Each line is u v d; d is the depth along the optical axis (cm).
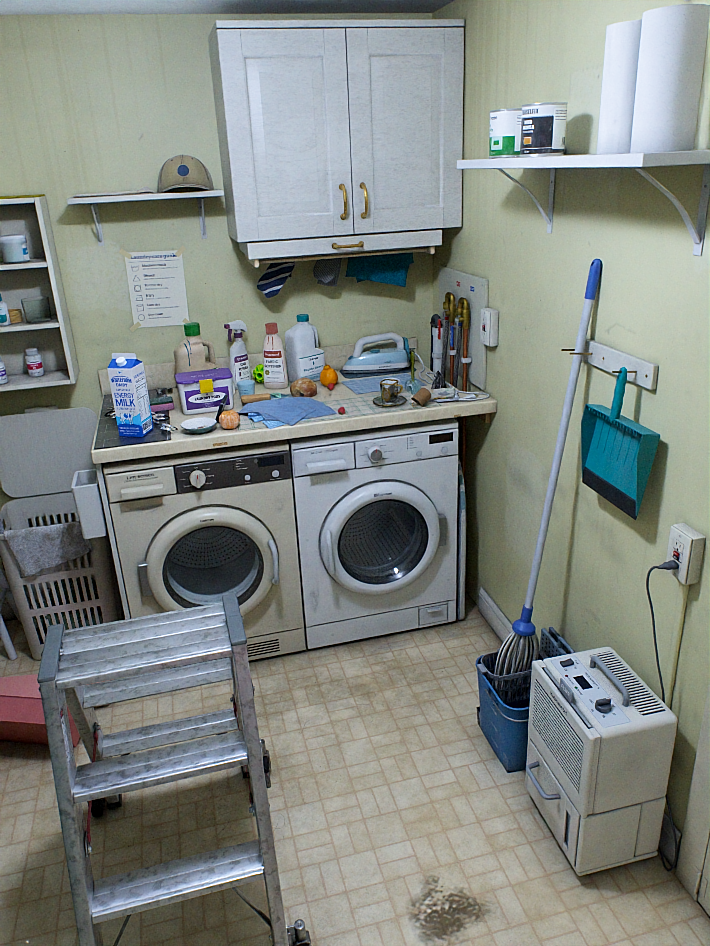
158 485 237.7
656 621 183.3
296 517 257.6
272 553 249.2
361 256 277.1
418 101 245.1
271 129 237.0
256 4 237.2
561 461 218.8
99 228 263.3
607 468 186.2
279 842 201.5
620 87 142.6
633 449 176.7
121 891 157.6
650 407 173.8
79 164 254.8
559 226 201.9
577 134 187.5
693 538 160.6
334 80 236.3
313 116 238.7
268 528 255.4
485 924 177.4
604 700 173.7
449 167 255.5
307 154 242.5
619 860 185.2
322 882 189.7
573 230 195.4
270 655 275.1
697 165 148.2
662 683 176.0
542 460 230.4
